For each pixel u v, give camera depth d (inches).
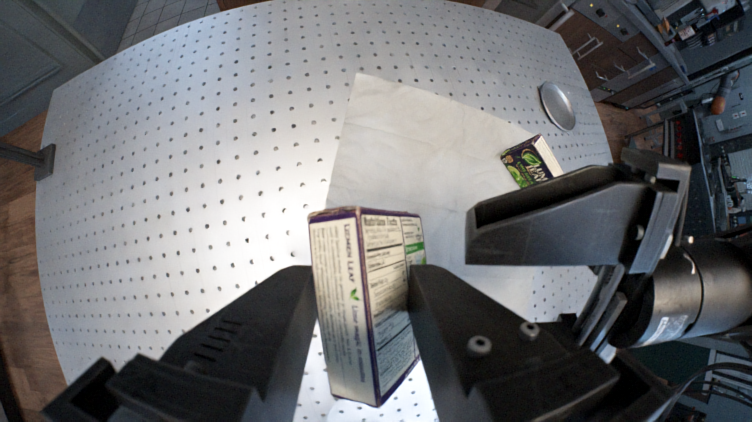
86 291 7.19
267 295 3.08
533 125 14.15
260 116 10.79
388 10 13.19
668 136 39.66
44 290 5.99
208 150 10.08
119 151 8.83
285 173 10.71
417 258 5.16
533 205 3.49
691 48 27.26
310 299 3.65
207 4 38.90
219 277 9.49
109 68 8.85
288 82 11.27
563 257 2.80
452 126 12.64
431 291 3.32
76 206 7.63
